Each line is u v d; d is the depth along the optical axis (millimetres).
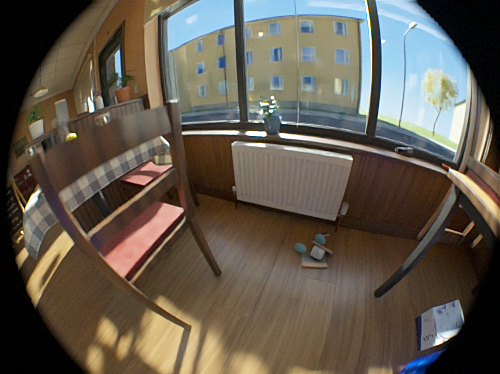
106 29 793
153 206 615
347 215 1013
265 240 1025
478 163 145
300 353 434
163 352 405
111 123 207
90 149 180
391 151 763
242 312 630
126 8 589
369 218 948
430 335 204
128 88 1021
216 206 1353
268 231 1092
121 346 353
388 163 721
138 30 771
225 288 744
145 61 957
